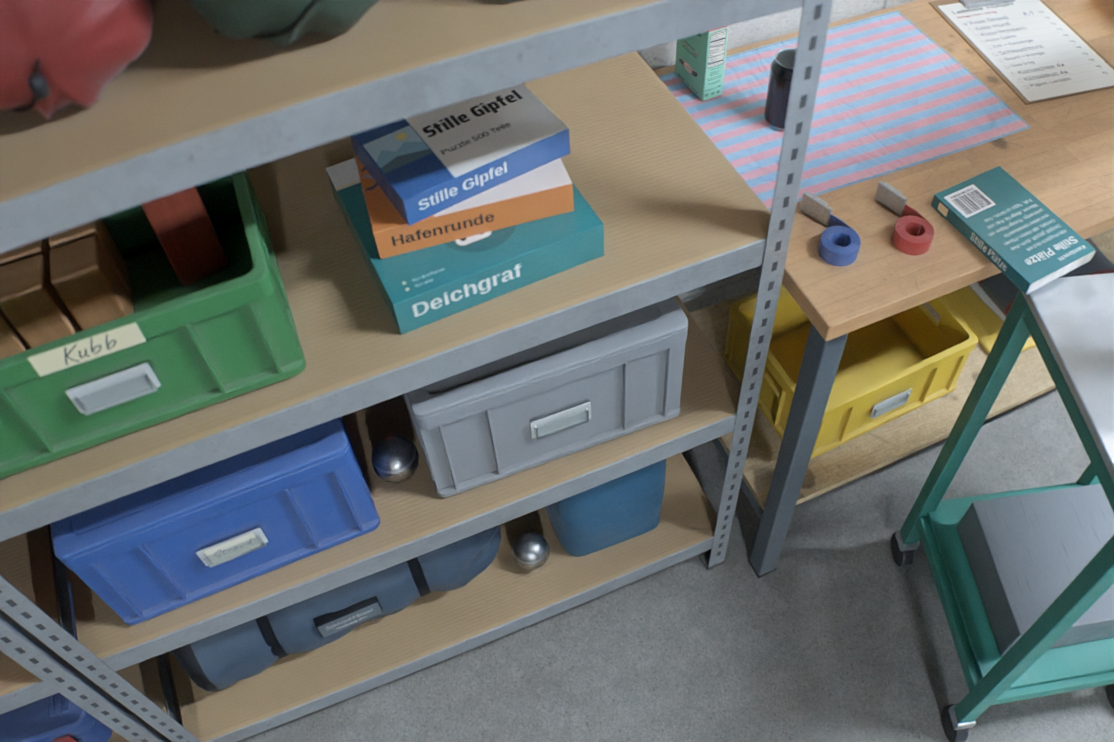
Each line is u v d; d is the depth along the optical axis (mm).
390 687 1830
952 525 1739
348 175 1217
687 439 1497
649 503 1747
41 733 1537
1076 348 1210
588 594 1799
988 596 1615
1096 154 1418
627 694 1802
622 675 1825
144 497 1196
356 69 812
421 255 1124
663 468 1683
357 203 1184
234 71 822
